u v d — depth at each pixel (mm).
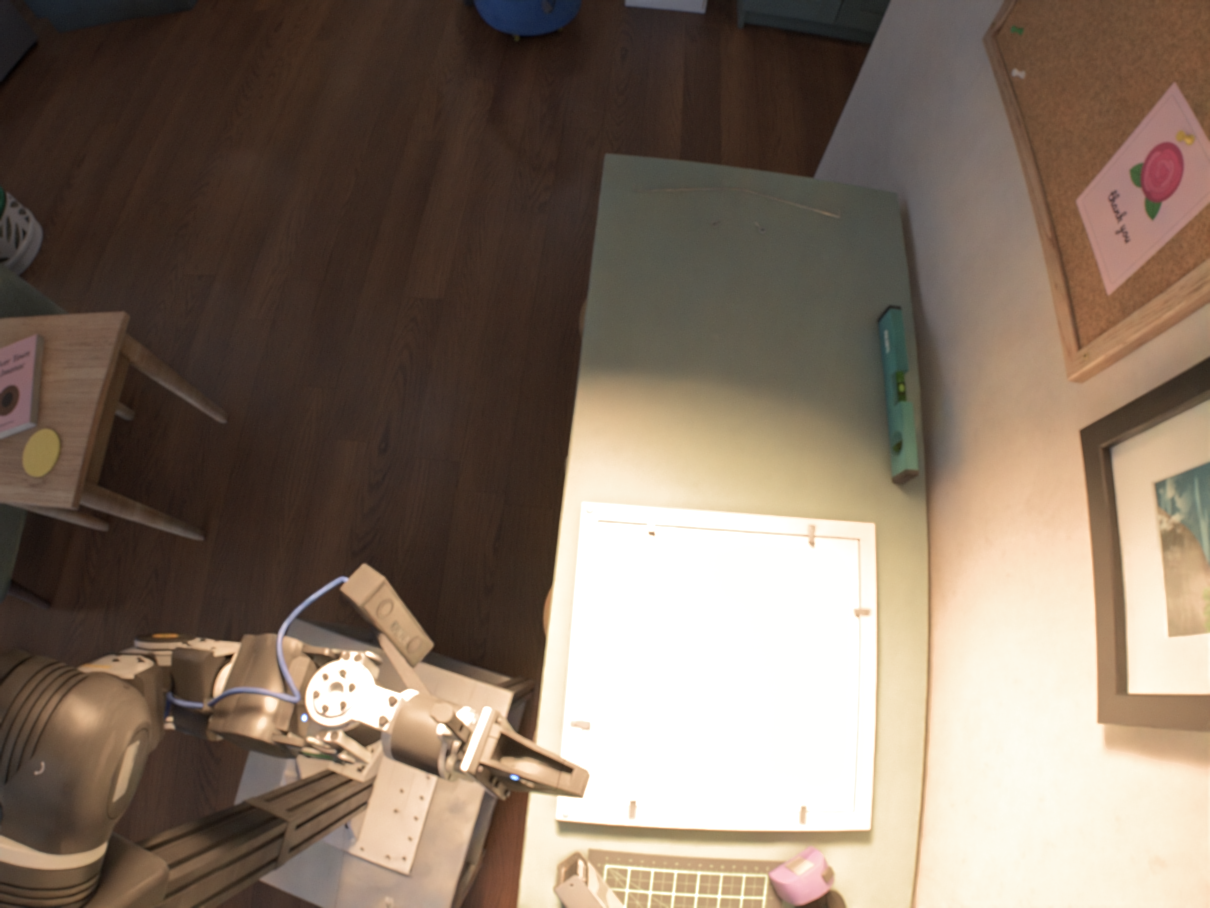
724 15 2053
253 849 568
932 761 660
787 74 1965
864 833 629
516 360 1661
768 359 782
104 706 306
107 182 1881
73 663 1439
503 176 1832
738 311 801
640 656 670
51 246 1813
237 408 1632
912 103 838
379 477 1576
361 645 1007
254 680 472
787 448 750
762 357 783
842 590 687
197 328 1703
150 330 1706
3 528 1279
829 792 628
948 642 671
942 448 736
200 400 1483
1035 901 437
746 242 831
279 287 1735
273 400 1637
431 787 937
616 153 1854
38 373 1092
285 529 1540
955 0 685
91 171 1901
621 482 740
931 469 760
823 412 763
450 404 1628
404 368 1657
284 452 1596
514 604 1491
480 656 1458
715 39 2012
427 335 1684
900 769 648
